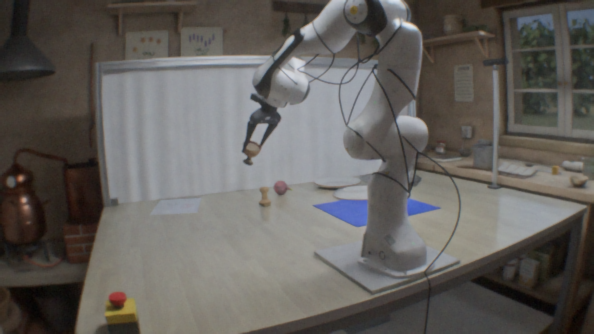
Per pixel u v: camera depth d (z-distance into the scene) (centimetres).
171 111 183.2
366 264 99.5
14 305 126.0
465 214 145.1
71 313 190.5
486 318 164.4
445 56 307.1
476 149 219.9
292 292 89.2
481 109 279.8
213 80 191.6
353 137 94.0
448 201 166.5
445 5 300.3
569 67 210.7
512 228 123.2
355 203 169.7
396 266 93.7
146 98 176.6
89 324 67.6
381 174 100.4
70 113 216.8
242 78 197.6
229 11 258.5
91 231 187.9
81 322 67.7
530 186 178.9
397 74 90.1
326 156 225.3
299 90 118.2
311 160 220.9
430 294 95.1
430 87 330.0
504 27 256.8
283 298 86.2
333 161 227.2
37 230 176.7
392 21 88.9
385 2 88.0
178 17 239.3
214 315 77.5
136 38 229.8
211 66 190.1
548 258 189.5
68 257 191.6
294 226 141.2
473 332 154.4
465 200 166.2
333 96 222.5
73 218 187.4
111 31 221.6
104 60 223.2
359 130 93.4
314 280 95.7
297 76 118.7
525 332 145.2
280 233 133.6
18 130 198.8
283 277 97.8
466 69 287.2
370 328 168.9
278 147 211.5
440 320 169.4
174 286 90.7
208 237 129.4
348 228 136.9
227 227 140.8
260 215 156.4
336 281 94.6
